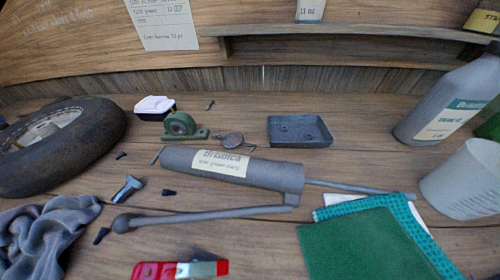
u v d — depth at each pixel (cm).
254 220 20.6
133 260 17.2
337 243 16.6
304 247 17.6
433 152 28.9
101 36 42.1
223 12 36.6
